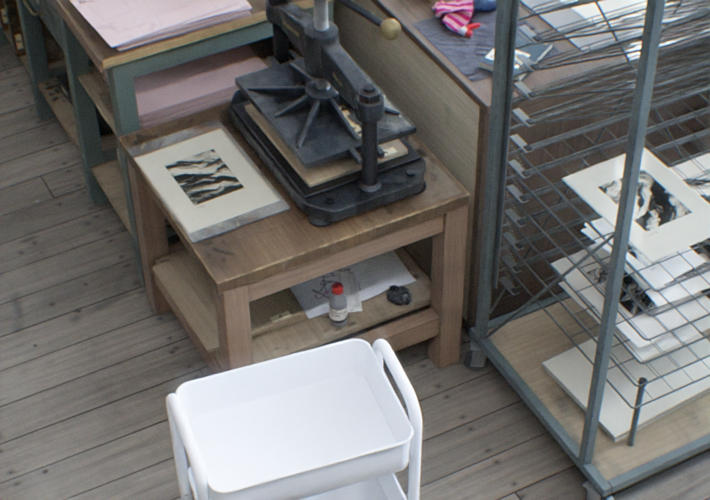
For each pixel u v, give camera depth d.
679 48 3.745
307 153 3.707
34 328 4.472
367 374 3.329
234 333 3.778
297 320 4.123
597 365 3.578
